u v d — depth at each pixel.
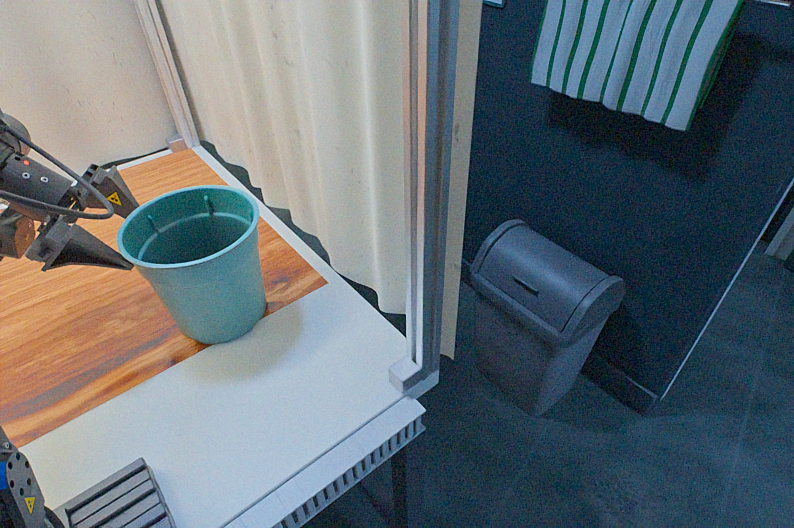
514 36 1.186
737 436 1.341
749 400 1.424
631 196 1.127
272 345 0.646
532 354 1.229
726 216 0.980
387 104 0.477
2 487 0.360
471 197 1.580
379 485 1.041
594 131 1.128
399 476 0.787
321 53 0.521
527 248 1.204
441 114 0.383
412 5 0.333
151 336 0.661
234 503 0.495
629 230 1.171
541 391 1.297
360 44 0.482
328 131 0.584
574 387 1.468
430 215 0.436
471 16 0.357
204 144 1.235
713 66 0.842
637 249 1.176
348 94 0.531
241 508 0.491
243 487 0.507
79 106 0.932
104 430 0.559
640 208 1.122
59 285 0.740
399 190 0.543
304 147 0.700
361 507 1.220
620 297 1.192
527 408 1.384
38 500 0.393
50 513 0.415
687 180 1.010
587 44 0.975
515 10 1.152
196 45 0.846
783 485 1.240
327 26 0.493
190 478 0.515
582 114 1.133
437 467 1.293
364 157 0.573
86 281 0.745
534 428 1.371
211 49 0.829
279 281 0.737
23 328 0.676
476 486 1.253
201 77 0.891
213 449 0.539
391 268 0.626
